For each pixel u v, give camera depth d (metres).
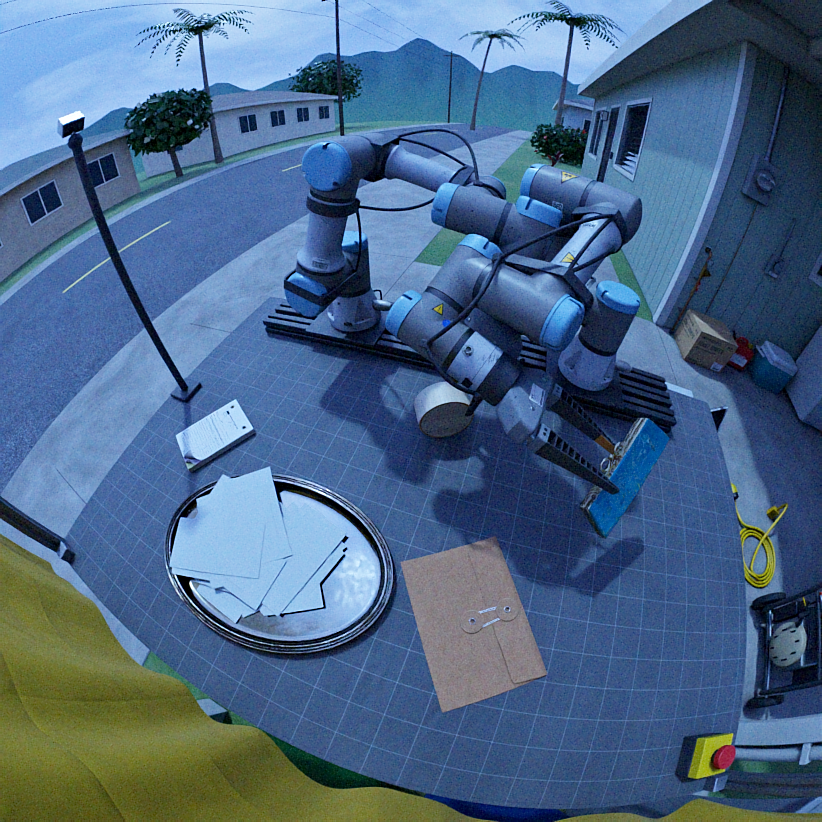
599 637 0.370
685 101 1.547
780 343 1.827
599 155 5.128
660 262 2.360
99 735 0.108
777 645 0.603
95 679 0.173
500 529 0.496
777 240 1.346
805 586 0.837
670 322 2.298
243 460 0.572
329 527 0.483
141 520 0.473
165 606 0.382
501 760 0.265
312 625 0.394
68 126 0.211
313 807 0.177
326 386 0.698
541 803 0.209
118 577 0.396
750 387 1.896
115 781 0.067
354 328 0.744
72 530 0.433
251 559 0.437
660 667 0.318
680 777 0.176
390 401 0.672
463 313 0.332
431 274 2.694
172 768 0.121
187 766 0.136
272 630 0.383
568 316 0.299
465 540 0.485
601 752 0.248
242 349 0.784
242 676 0.333
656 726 0.254
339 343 0.769
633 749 0.239
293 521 0.486
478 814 0.377
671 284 2.104
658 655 0.332
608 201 0.334
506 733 0.291
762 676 0.631
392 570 0.438
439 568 0.455
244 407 0.657
